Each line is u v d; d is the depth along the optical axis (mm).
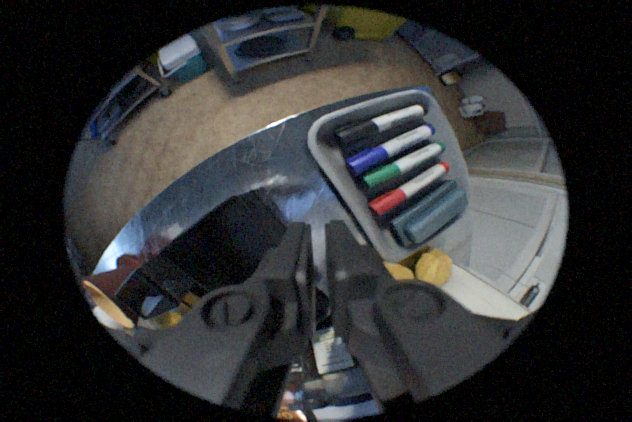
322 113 147
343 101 145
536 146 489
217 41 275
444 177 192
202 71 609
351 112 132
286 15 251
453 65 571
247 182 159
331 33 630
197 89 691
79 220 669
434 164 183
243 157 150
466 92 904
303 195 173
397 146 148
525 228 295
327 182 172
